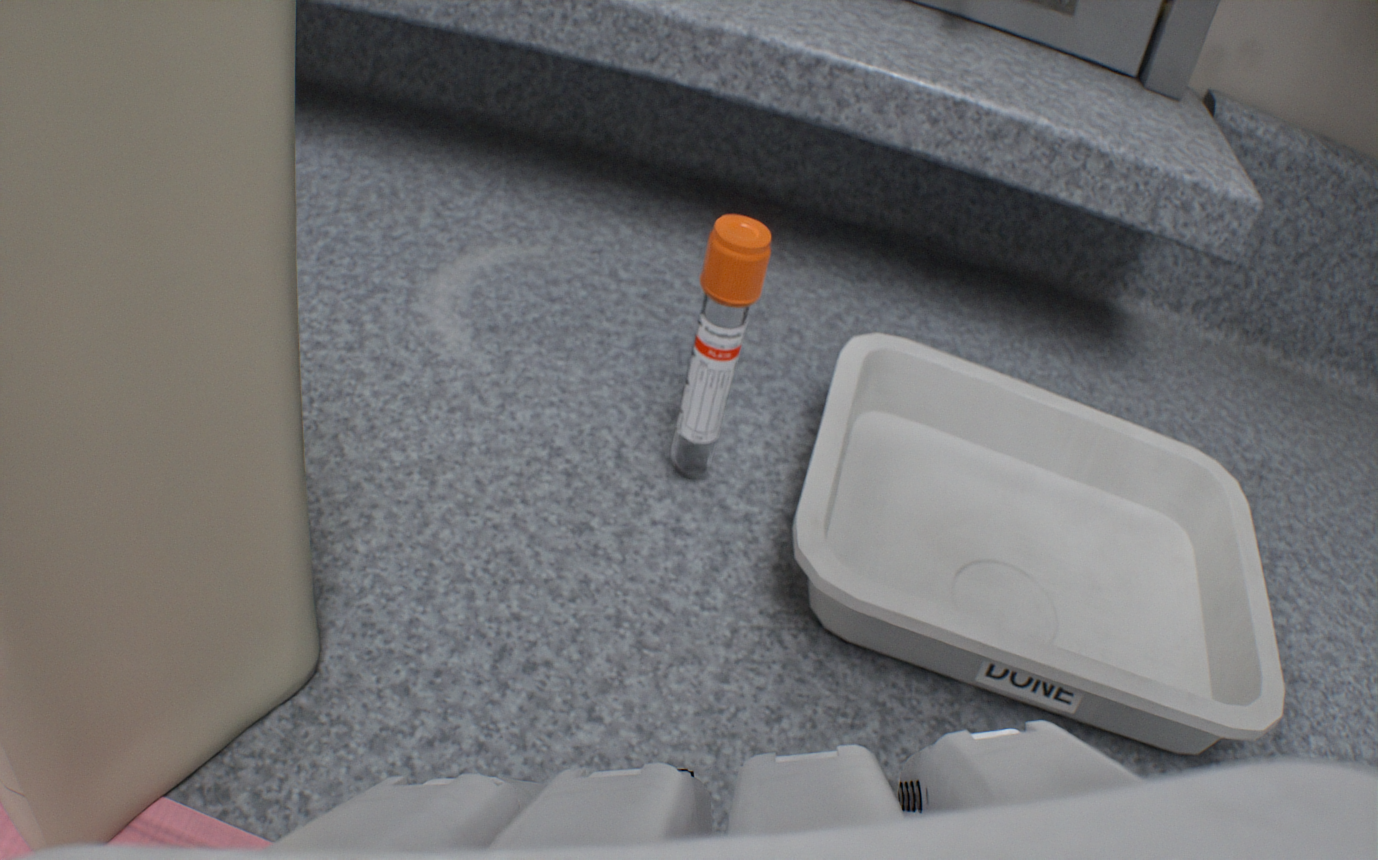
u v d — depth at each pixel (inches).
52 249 5.38
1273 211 16.99
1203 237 13.92
